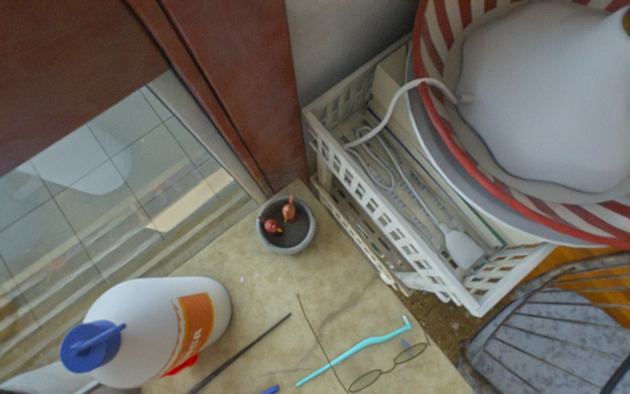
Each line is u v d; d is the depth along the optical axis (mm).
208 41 185
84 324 221
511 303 628
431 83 241
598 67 230
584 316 613
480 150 283
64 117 174
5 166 175
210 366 408
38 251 1111
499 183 262
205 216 1012
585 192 268
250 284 432
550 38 253
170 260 980
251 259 440
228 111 255
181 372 407
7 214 1143
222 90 228
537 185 275
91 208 1146
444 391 400
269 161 393
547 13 279
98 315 249
